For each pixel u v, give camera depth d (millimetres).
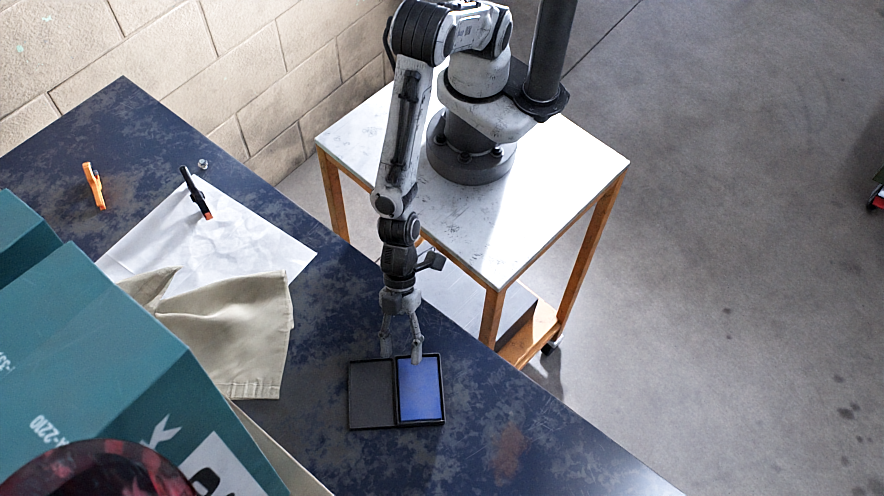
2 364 324
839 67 2680
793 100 2587
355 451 1040
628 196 2350
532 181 1288
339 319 1153
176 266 1176
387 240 960
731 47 2731
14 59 1381
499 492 1012
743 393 1992
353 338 1136
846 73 2663
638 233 2273
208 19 1716
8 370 323
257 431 551
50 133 1355
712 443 1916
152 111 1387
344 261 1211
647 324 2103
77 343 298
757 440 1922
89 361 294
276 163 2284
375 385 1091
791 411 1966
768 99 2589
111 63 1565
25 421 280
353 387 1089
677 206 2331
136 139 1349
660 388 1997
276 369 1104
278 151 2255
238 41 1839
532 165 1308
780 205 2337
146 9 1559
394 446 1045
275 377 1097
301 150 2356
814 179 2396
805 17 2826
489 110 1132
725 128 2512
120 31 1541
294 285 1186
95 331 301
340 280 1192
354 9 2153
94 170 1290
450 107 1170
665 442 1916
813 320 2115
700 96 2593
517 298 1783
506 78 1139
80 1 1423
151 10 1570
